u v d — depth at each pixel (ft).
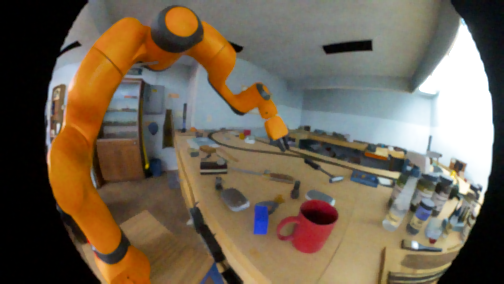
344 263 0.434
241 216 0.910
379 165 6.705
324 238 0.545
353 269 0.364
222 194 1.082
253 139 3.825
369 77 5.150
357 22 2.121
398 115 5.665
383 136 6.513
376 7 1.274
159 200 3.964
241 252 0.562
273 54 5.401
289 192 1.369
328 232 0.539
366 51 3.316
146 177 5.158
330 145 9.621
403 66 2.937
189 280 0.422
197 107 5.102
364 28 2.228
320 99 10.126
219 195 1.147
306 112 11.116
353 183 1.591
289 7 2.294
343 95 8.645
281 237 0.666
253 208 1.037
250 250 0.588
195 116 5.111
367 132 7.390
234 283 0.714
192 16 0.447
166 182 5.480
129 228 0.571
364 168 2.236
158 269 0.369
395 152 4.460
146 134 5.527
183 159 2.094
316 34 3.327
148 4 1.161
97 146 2.431
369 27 2.087
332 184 1.586
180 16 0.382
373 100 6.968
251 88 1.568
